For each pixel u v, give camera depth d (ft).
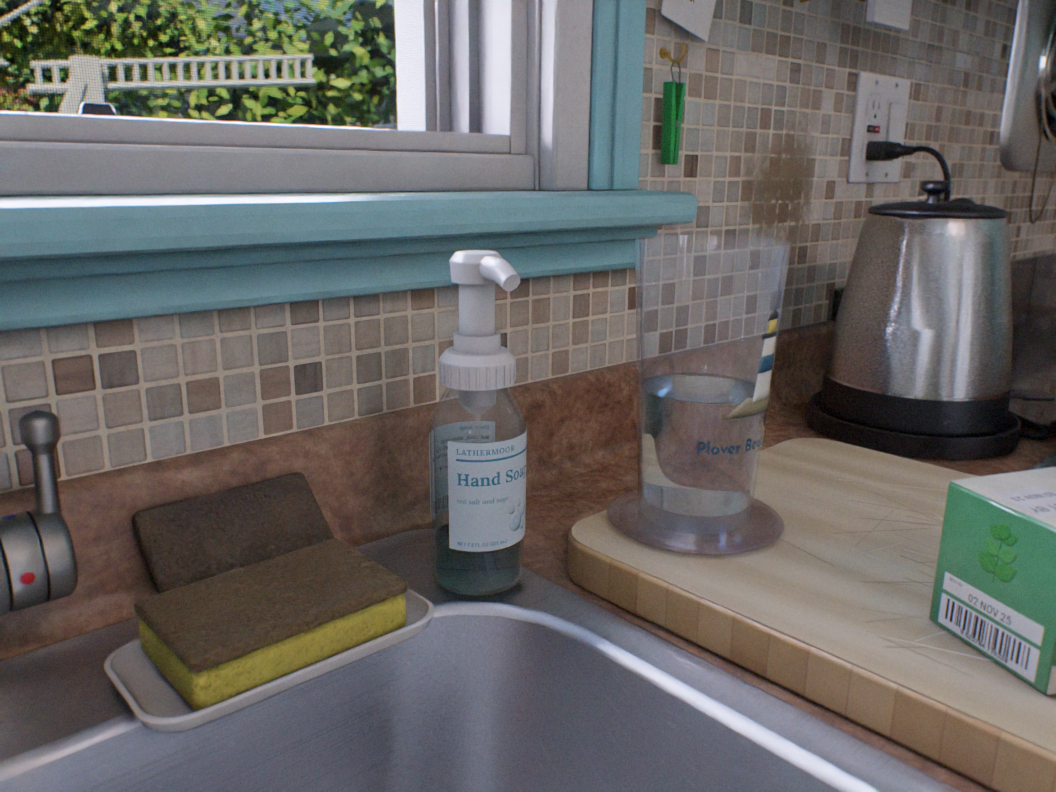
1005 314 2.364
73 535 1.440
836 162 2.945
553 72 1.981
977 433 2.379
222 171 1.563
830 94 2.835
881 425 2.426
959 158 3.604
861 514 1.740
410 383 1.911
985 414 2.372
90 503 1.449
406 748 1.530
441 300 1.923
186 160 1.516
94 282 1.375
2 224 1.159
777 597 1.396
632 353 2.410
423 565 1.681
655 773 1.335
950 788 1.082
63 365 1.423
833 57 2.804
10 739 1.160
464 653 1.538
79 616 1.462
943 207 2.353
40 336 1.391
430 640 1.522
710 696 1.271
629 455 2.361
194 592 1.345
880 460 2.068
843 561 1.528
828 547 1.585
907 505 1.789
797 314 2.970
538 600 1.549
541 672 1.505
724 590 1.418
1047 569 1.116
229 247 1.396
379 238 1.576
